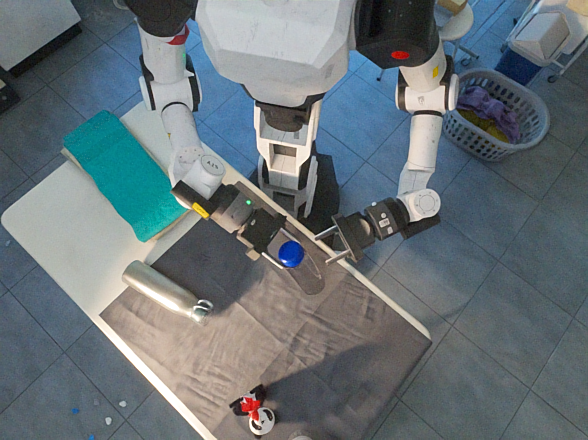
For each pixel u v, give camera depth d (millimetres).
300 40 647
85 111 2190
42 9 2057
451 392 1736
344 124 2201
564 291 1905
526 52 1932
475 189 2082
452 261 1943
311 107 1041
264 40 655
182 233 1185
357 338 1091
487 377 1761
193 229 1189
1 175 2043
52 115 2175
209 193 826
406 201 922
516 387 1750
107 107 2202
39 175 2048
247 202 853
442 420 1697
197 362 1059
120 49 2344
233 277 1141
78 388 1705
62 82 2252
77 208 1204
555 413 1717
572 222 2031
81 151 1196
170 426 1663
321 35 638
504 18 2504
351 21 670
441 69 814
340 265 1161
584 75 2362
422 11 635
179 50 822
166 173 1235
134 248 1165
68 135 1231
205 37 690
